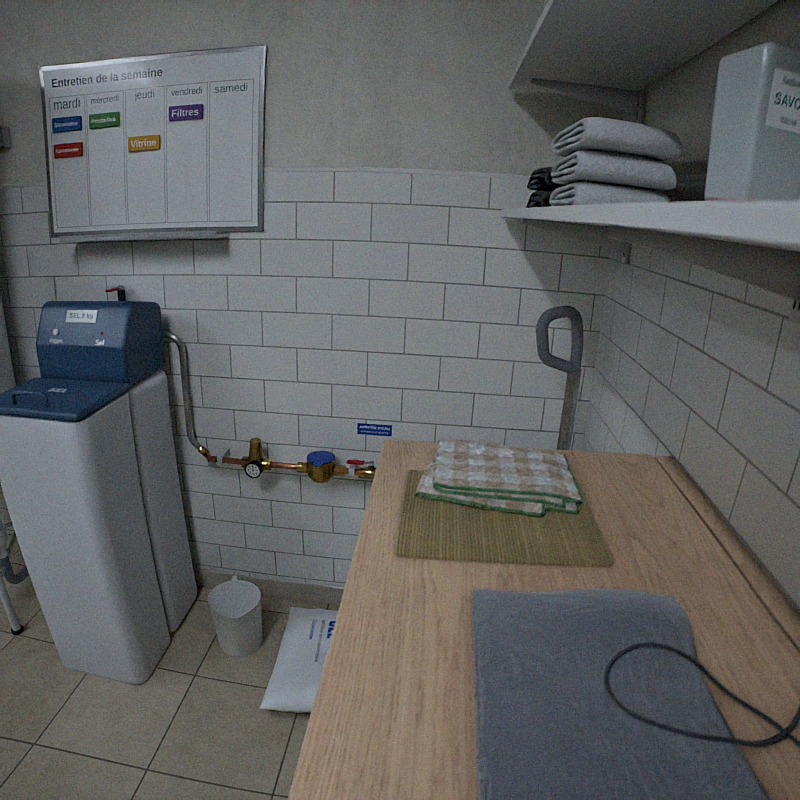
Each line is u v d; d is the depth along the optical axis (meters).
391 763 0.359
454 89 1.227
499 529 0.669
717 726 0.362
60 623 1.304
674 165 0.916
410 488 0.763
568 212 0.568
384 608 0.531
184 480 1.674
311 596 1.779
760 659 0.444
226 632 1.474
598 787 0.317
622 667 0.421
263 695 1.389
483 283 1.386
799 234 0.174
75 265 1.459
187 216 1.378
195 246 1.415
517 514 0.704
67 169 1.352
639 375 1.092
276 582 1.773
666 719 0.367
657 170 0.730
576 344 1.223
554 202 0.878
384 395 1.515
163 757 1.159
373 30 1.191
